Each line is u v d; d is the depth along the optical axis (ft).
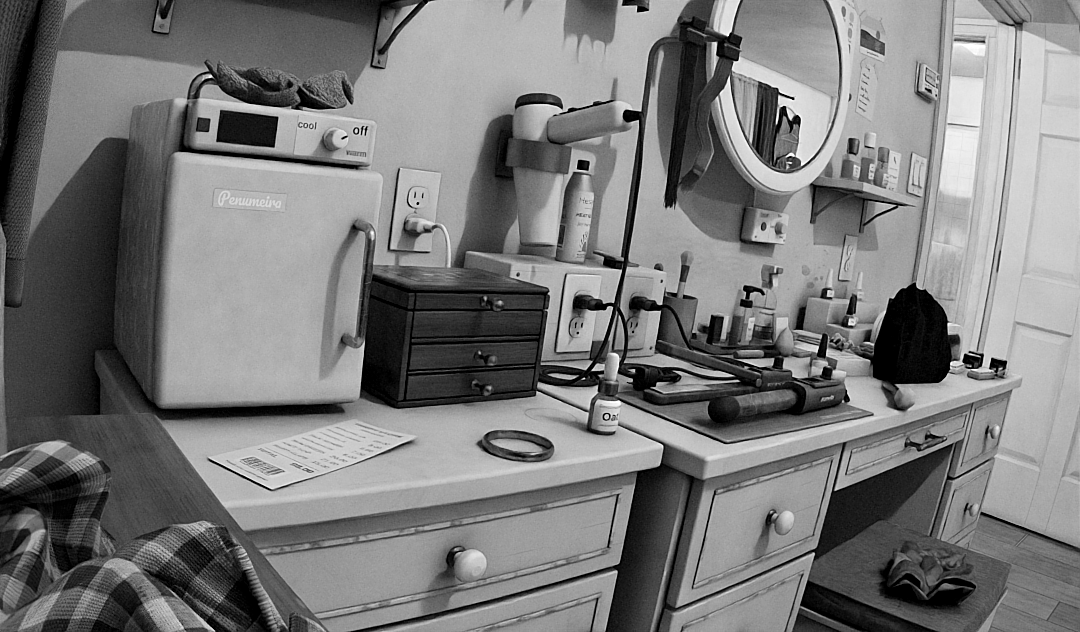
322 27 3.265
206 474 1.919
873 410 3.701
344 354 2.542
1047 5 9.799
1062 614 6.422
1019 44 9.102
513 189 4.097
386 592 2.189
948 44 7.191
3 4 2.046
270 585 0.870
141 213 2.398
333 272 2.465
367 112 3.493
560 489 2.555
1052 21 10.054
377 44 3.436
